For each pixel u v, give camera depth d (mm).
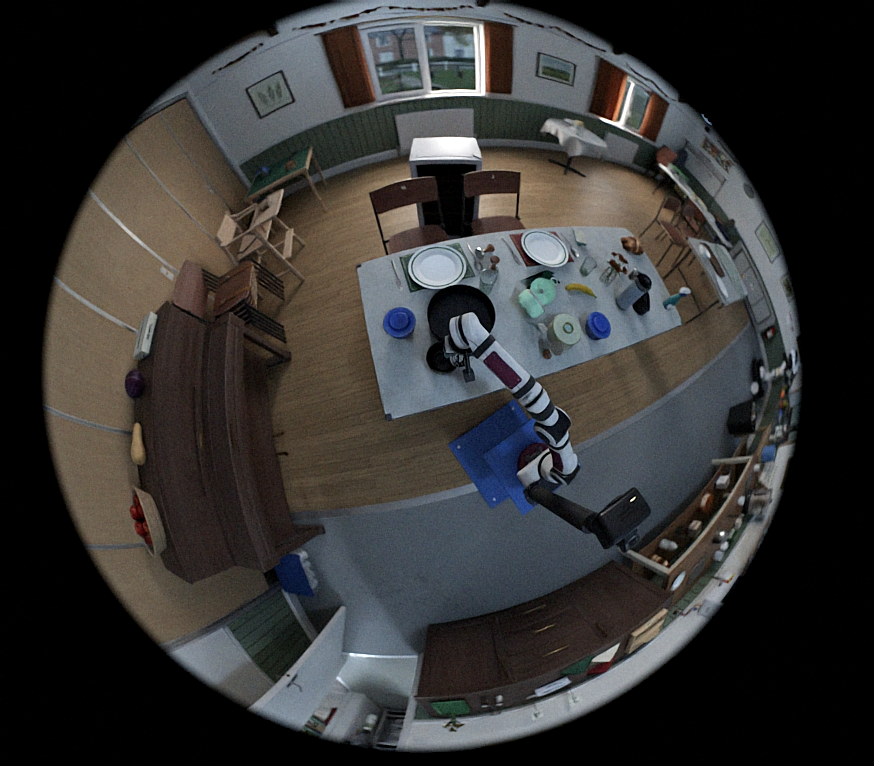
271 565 834
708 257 931
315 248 2178
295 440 1710
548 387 1636
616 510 268
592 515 381
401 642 1170
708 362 1449
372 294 1095
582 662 339
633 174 2360
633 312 956
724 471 902
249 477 1005
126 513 373
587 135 1579
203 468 893
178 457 740
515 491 925
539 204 2102
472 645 858
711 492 903
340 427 1706
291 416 1760
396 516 1514
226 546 792
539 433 493
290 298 2044
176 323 888
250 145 1560
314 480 1622
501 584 1290
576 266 1047
